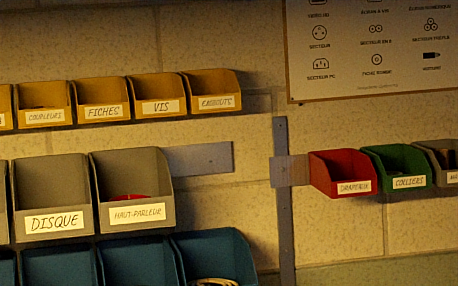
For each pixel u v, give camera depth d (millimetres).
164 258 2186
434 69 2291
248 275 2093
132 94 2009
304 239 2286
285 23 2203
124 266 2184
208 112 2013
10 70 2097
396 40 2262
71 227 1914
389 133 2296
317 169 2177
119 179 2156
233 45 2191
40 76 2112
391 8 2250
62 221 1909
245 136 2223
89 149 2153
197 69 2181
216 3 2171
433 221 2349
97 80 2118
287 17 2202
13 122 1991
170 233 2220
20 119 1936
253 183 2245
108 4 2125
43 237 1906
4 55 2090
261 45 2204
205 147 2191
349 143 2278
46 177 2122
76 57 2122
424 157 2159
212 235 2216
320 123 2257
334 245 2303
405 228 2336
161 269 2203
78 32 2117
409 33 2267
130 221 1937
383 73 2266
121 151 2148
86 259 2163
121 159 2151
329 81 2241
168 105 1993
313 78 2233
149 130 2175
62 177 2129
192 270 2218
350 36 2238
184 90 2082
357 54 2247
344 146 2276
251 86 2212
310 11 2211
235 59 2196
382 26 2251
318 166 2167
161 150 2107
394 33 2259
